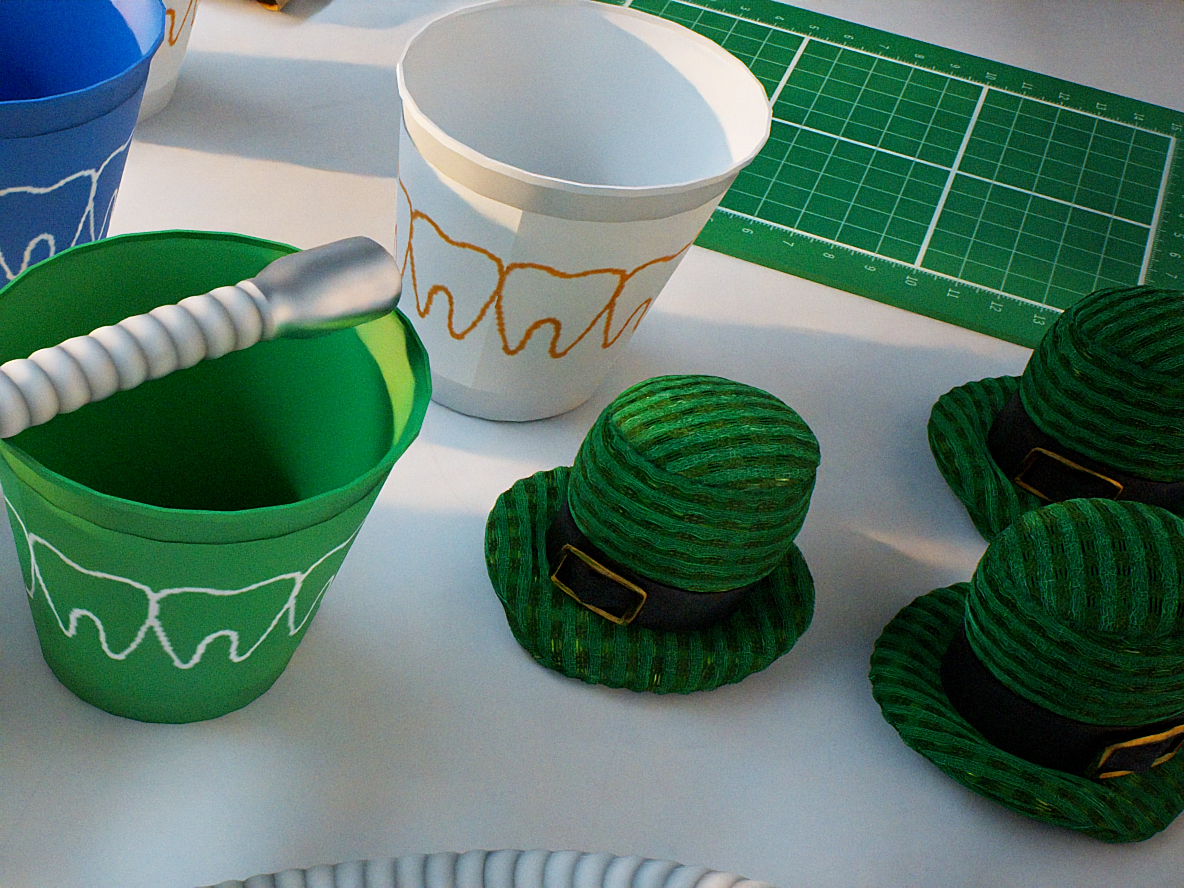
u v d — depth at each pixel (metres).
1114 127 0.490
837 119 0.481
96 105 0.335
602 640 0.333
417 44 0.351
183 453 0.334
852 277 0.431
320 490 0.320
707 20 0.514
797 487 0.316
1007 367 0.415
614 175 0.386
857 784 0.325
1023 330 0.421
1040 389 0.361
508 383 0.374
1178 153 0.483
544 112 0.382
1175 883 0.315
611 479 0.320
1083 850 0.319
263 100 0.470
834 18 0.520
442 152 0.331
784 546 0.326
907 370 0.411
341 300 0.271
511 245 0.337
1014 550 0.309
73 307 0.299
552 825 0.313
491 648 0.341
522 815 0.314
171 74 0.451
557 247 0.334
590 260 0.337
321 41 0.494
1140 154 0.481
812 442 0.321
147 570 0.270
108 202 0.370
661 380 0.329
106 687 0.312
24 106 0.323
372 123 0.467
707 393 0.321
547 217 0.328
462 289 0.354
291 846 0.306
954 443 0.376
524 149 0.389
